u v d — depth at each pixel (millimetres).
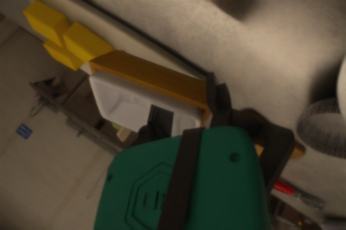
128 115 245
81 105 2483
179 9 253
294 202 637
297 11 173
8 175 2583
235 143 98
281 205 2818
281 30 200
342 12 147
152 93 177
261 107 328
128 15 317
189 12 248
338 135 255
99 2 327
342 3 141
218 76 324
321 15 162
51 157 2772
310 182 450
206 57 302
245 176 86
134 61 192
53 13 386
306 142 267
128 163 128
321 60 199
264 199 85
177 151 113
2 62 2979
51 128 2878
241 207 78
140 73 181
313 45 191
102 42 388
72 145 2875
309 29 180
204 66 322
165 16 277
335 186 395
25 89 2947
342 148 248
